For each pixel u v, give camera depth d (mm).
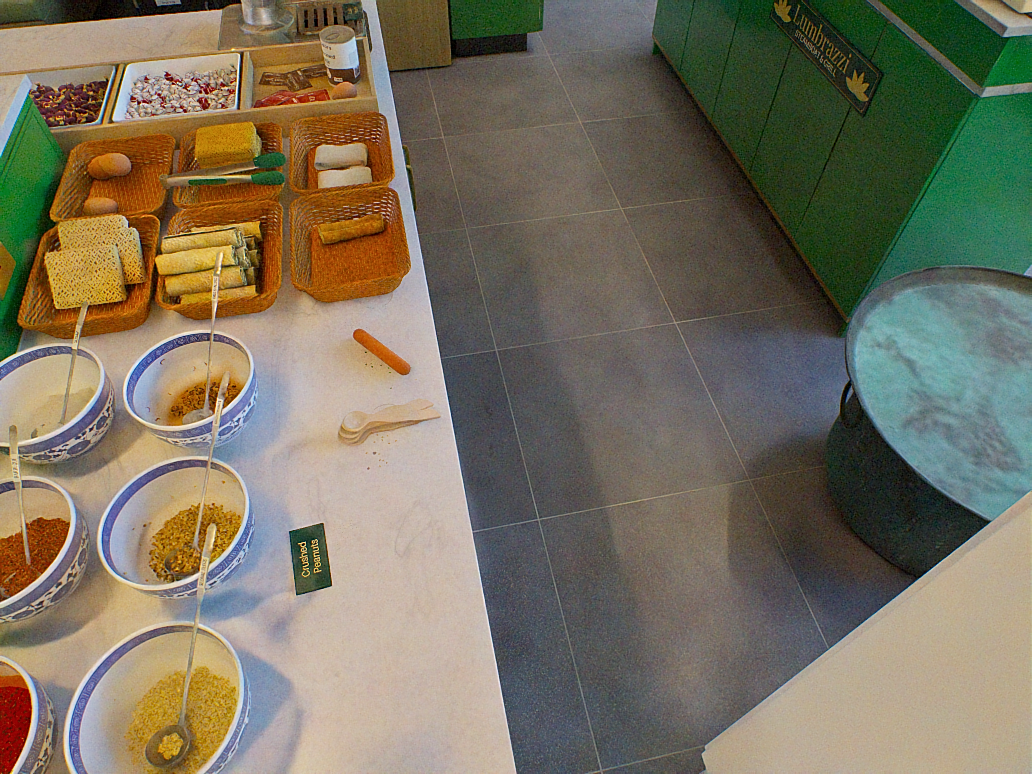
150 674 754
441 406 1020
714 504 1835
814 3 2038
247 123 1323
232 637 811
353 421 974
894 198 1841
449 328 2214
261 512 911
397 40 3071
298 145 1366
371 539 889
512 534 1777
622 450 1937
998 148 1677
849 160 1998
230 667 759
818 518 1813
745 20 2428
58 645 803
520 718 1509
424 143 2843
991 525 294
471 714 762
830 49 1993
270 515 909
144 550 848
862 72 1877
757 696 1541
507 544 1760
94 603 834
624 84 3146
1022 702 284
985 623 298
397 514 911
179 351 985
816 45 2053
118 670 723
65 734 654
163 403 983
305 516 908
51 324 1038
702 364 2132
